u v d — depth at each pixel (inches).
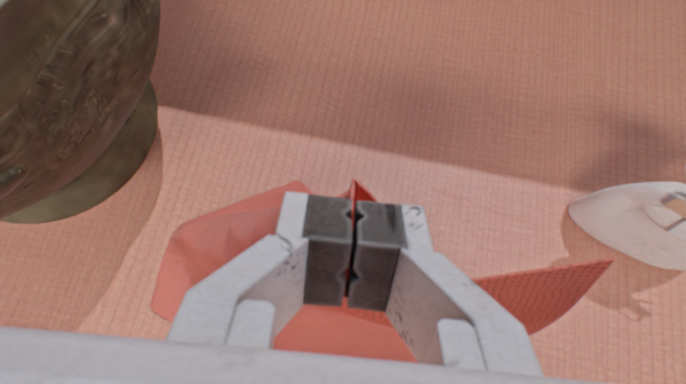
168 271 13.62
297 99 16.04
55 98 7.71
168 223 14.37
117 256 13.97
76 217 14.32
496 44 17.15
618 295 14.20
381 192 15.01
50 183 9.28
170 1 17.20
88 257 13.93
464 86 16.49
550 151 15.75
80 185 13.38
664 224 12.26
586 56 17.12
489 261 14.38
